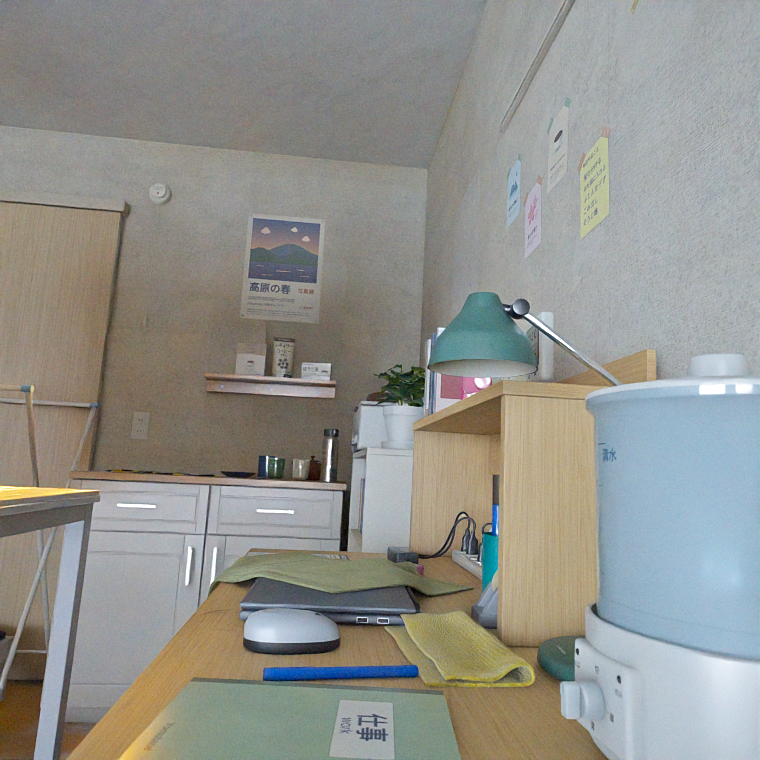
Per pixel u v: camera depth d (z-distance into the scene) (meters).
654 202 0.822
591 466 0.706
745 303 0.629
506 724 0.459
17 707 2.189
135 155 2.845
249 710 0.443
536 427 0.707
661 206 0.803
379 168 2.958
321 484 2.246
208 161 2.877
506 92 1.614
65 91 2.512
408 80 2.320
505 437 0.702
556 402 0.714
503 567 0.679
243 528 2.188
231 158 2.890
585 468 0.705
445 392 1.264
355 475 2.123
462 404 0.911
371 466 1.475
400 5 1.954
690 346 0.718
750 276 0.624
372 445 1.732
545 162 1.269
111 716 0.439
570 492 0.699
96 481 2.163
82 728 2.041
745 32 0.661
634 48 0.911
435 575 1.104
